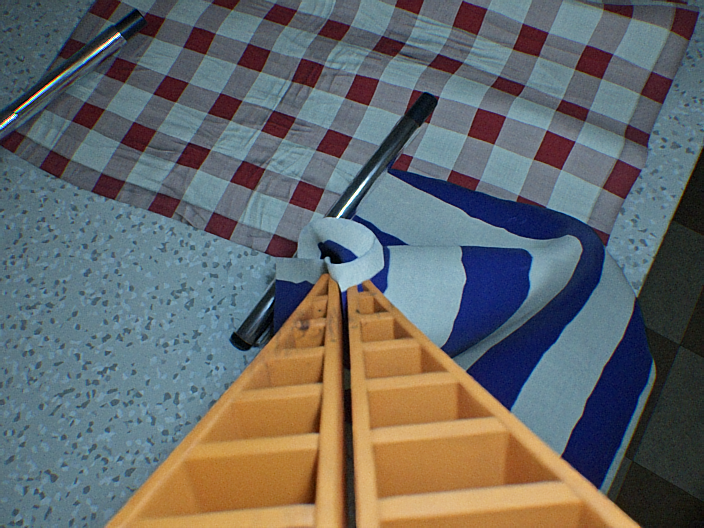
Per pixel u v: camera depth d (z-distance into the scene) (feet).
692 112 0.681
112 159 0.703
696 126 0.674
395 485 0.201
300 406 0.230
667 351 2.932
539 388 0.569
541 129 0.648
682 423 2.798
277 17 0.765
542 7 0.704
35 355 0.619
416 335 0.271
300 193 0.671
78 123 0.728
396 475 0.199
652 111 0.681
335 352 0.261
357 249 0.382
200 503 0.202
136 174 0.693
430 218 0.621
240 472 0.196
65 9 0.806
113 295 0.640
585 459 0.555
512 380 0.572
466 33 0.731
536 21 0.714
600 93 0.695
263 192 0.674
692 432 2.780
